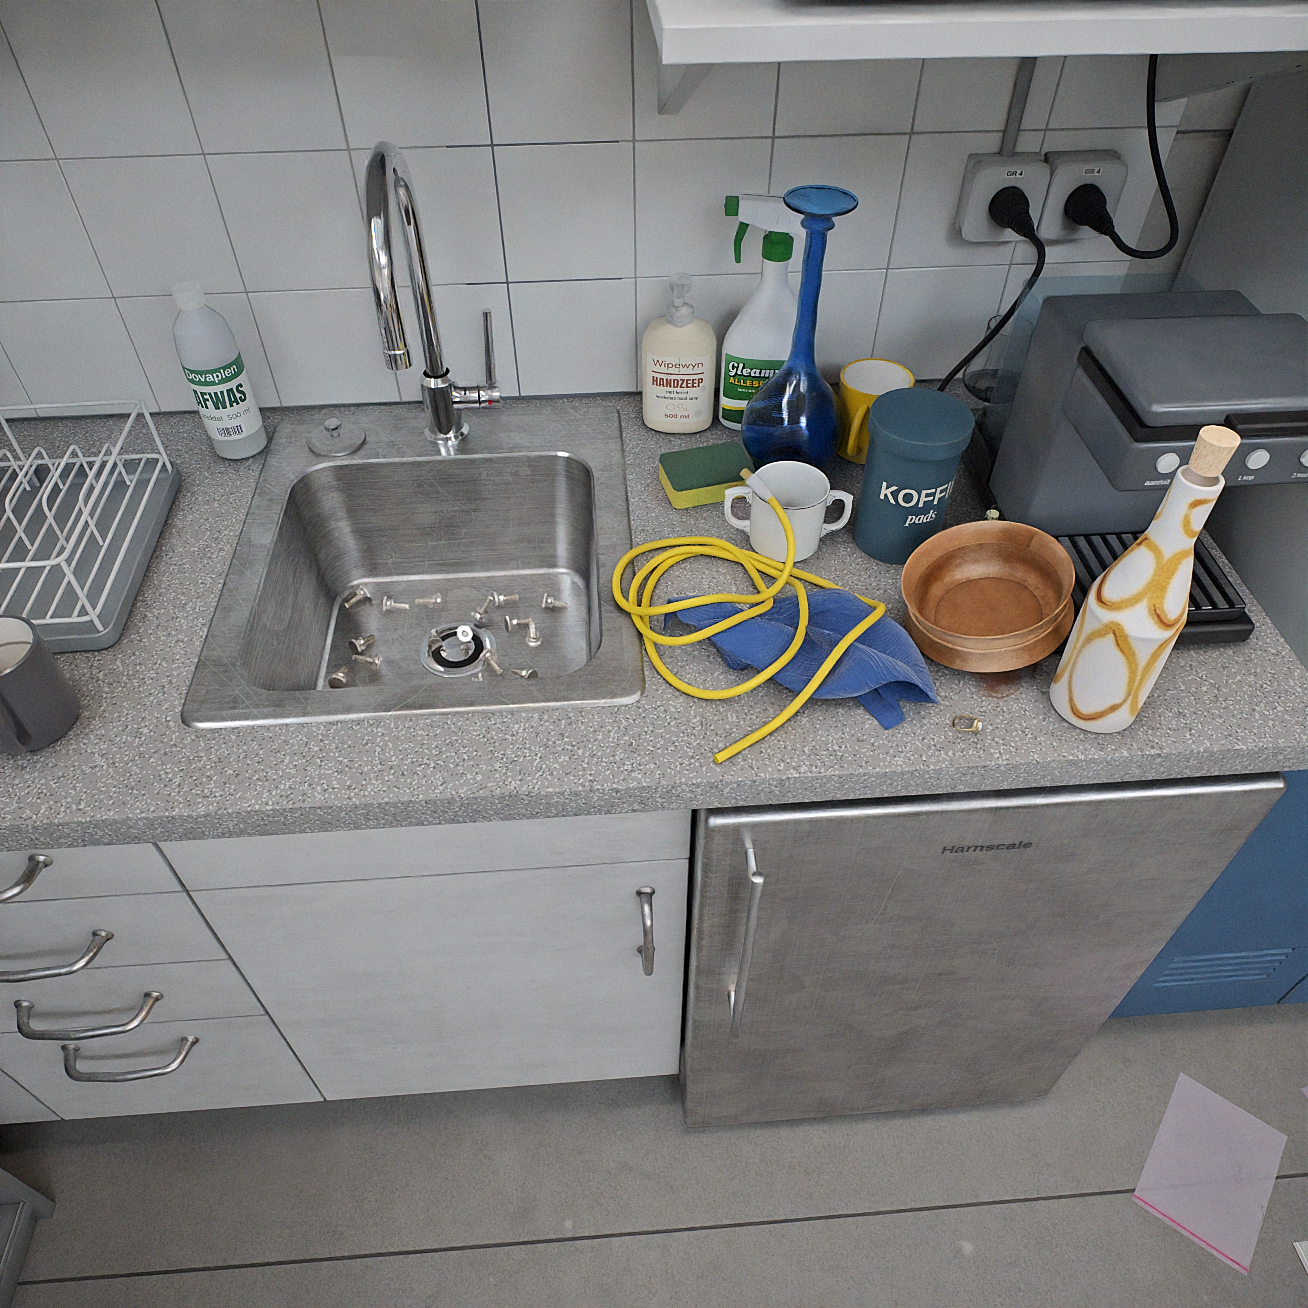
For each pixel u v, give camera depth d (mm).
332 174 1036
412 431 1190
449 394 1132
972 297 1191
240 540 1048
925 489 954
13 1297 1347
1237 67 899
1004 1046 1317
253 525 1066
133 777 839
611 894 1035
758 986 1128
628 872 1006
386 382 1215
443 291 1137
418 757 853
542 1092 1537
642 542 1050
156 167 1018
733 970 1094
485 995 1182
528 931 1078
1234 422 741
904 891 995
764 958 1079
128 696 902
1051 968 1153
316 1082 1334
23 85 955
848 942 1066
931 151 1064
